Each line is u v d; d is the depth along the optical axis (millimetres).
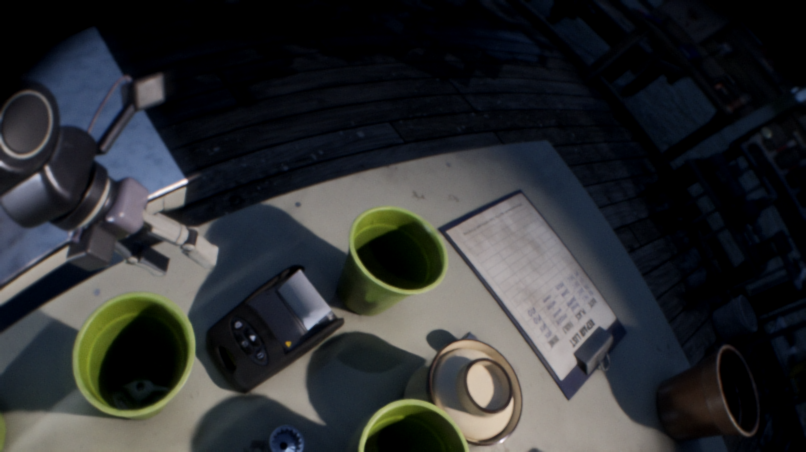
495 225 741
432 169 716
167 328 427
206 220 1401
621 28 3710
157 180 548
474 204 738
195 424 501
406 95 1902
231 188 1459
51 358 432
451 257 693
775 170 2107
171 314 410
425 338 647
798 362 2621
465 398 529
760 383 2892
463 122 2020
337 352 589
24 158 140
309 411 561
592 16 3859
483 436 555
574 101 2583
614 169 2545
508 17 2610
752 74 1812
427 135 1894
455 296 682
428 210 693
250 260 558
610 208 2393
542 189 828
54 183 169
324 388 574
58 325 440
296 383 560
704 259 2842
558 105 2467
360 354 602
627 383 817
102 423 453
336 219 621
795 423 3077
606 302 831
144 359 479
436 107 1966
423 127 1896
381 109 1815
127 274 486
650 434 822
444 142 1928
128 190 229
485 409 530
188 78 1431
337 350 589
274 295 516
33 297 852
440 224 697
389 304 572
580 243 840
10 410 401
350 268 532
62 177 173
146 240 1300
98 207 218
